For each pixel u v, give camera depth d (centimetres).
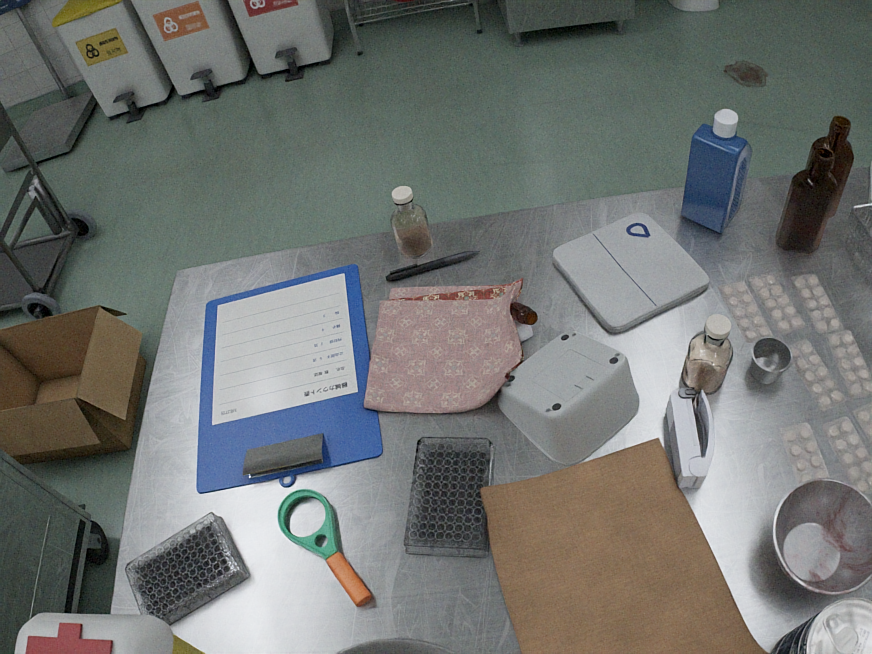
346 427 74.6
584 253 83.2
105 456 181.7
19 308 231.6
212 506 71.3
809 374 67.8
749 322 73.5
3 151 321.5
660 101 239.9
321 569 64.9
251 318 87.4
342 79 287.1
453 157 237.2
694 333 74.5
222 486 72.4
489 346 77.9
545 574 60.5
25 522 124.9
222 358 84.0
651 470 64.9
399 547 65.1
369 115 264.1
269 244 225.1
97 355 170.8
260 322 86.7
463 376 75.9
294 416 76.7
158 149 280.6
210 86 297.5
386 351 79.7
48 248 240.2
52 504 135.7
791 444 63.8
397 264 89.3
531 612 58.5
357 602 60.8
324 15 291.3
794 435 63.9
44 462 184.0
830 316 72.1
